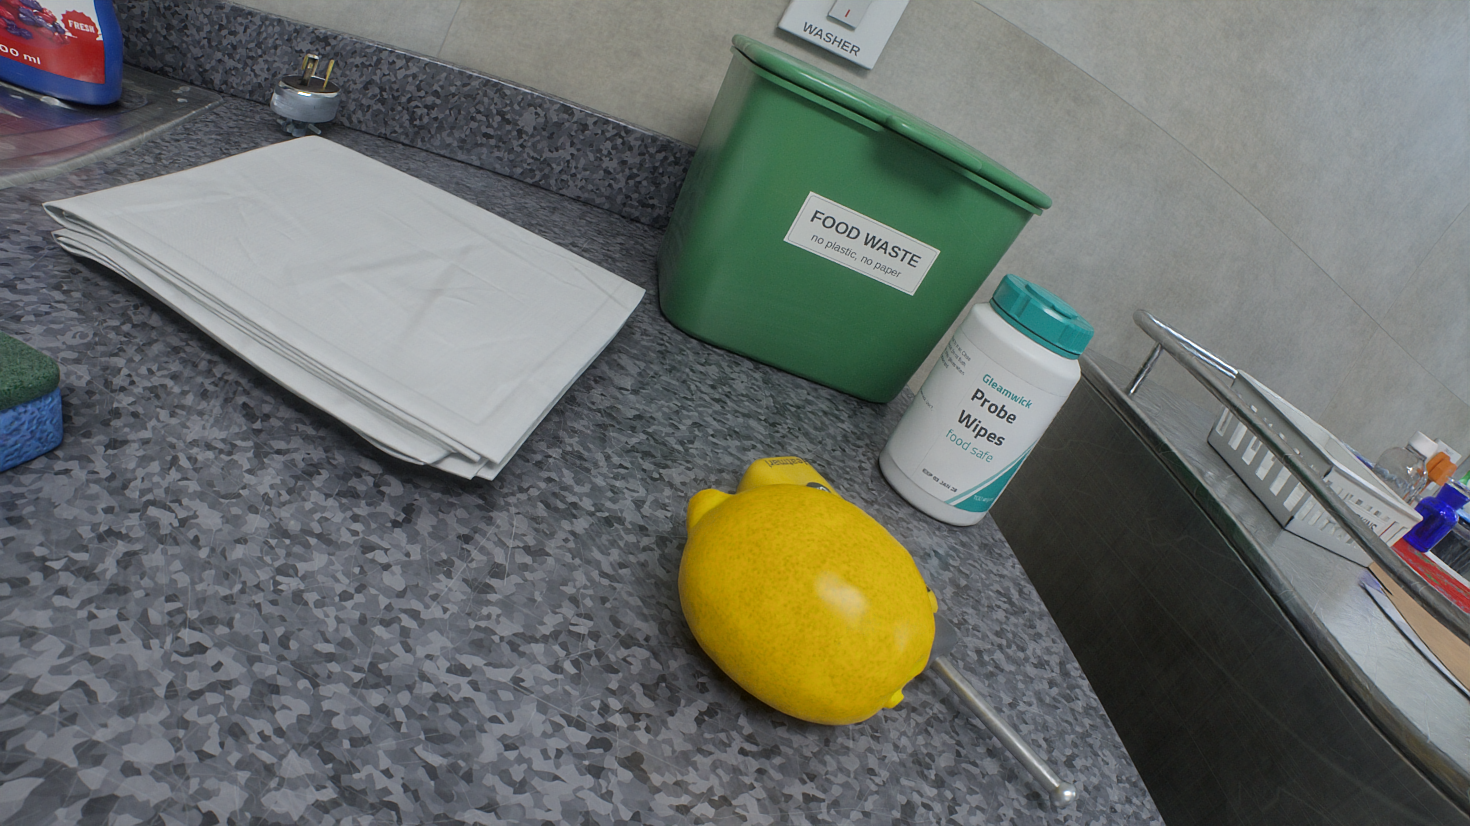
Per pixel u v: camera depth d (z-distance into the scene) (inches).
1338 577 20.35
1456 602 27.70
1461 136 30.30
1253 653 17.70
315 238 13.61
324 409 10.42
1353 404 39.14
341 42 20.89
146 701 6.18
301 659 7.78
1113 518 24.24
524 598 10.46
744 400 18.55
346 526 9.87
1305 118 28.52
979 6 24.62
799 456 17.45
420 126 23.07
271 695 7.15
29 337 9.07
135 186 11.92
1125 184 29.18
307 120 19.40
